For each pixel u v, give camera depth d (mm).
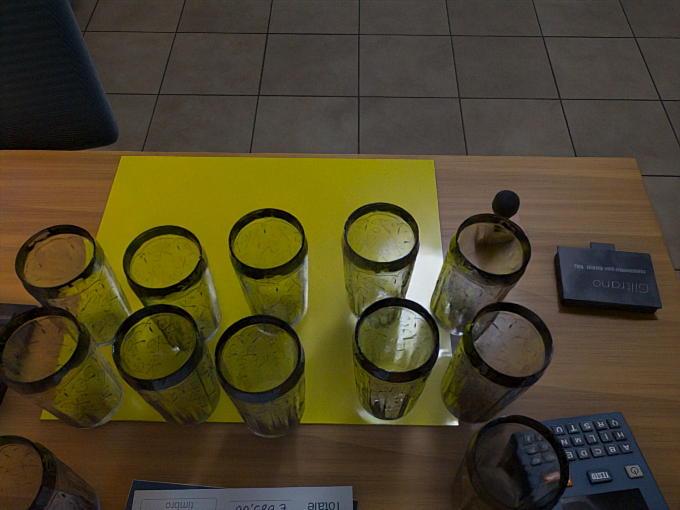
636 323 645
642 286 652
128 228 713
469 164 776
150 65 2025
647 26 2153
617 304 641
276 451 567
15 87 887
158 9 2205
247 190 747
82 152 786
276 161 775
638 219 725
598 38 2113
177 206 732
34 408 590
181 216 723
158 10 2202
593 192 749
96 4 2226
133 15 2184
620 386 604
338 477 554
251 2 2231
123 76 1992
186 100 1926
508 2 2234
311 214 725
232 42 2095
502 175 765
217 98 1932
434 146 1813
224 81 1978
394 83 1975
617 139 1831
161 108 1905
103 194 746
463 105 1915
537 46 2087
